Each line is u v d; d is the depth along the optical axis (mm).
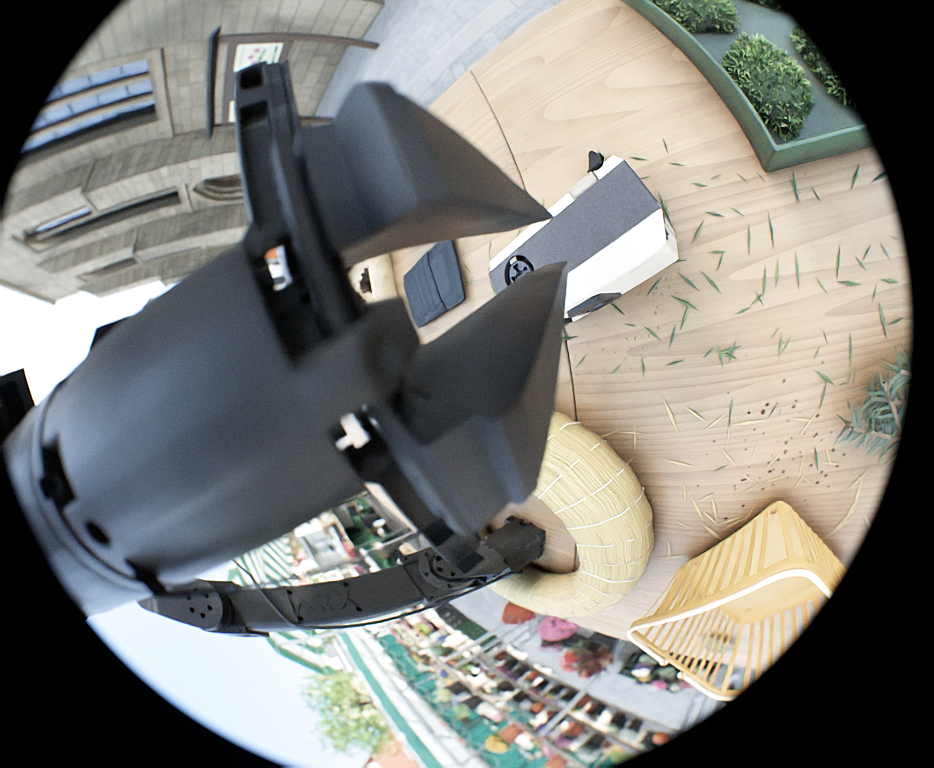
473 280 270
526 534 232
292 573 2550
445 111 252
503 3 681
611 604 109
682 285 120
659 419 141
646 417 149
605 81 111
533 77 156
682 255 116
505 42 157
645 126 106
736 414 89
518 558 207
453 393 58
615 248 104
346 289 56
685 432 123
